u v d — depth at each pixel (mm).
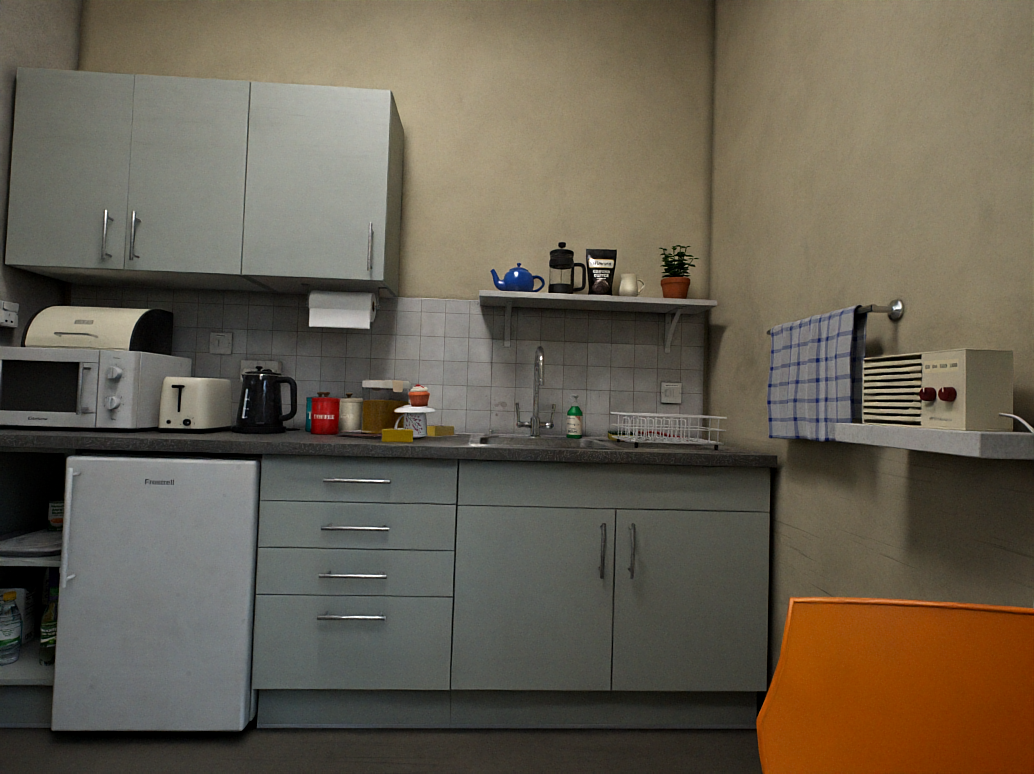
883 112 1356
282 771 1542
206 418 1911
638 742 1727
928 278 1199
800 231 1701
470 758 1624
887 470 1302
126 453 1719
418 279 2326
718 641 1761
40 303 2128
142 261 1954
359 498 1715
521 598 1732
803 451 1646
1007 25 1034
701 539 1768
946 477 1135
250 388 1979
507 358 2326
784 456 1748
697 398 2364
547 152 2372
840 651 720
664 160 2399
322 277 1986
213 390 1948
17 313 1976
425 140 2346
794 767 690
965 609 727
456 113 2356
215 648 1650
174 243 1962
